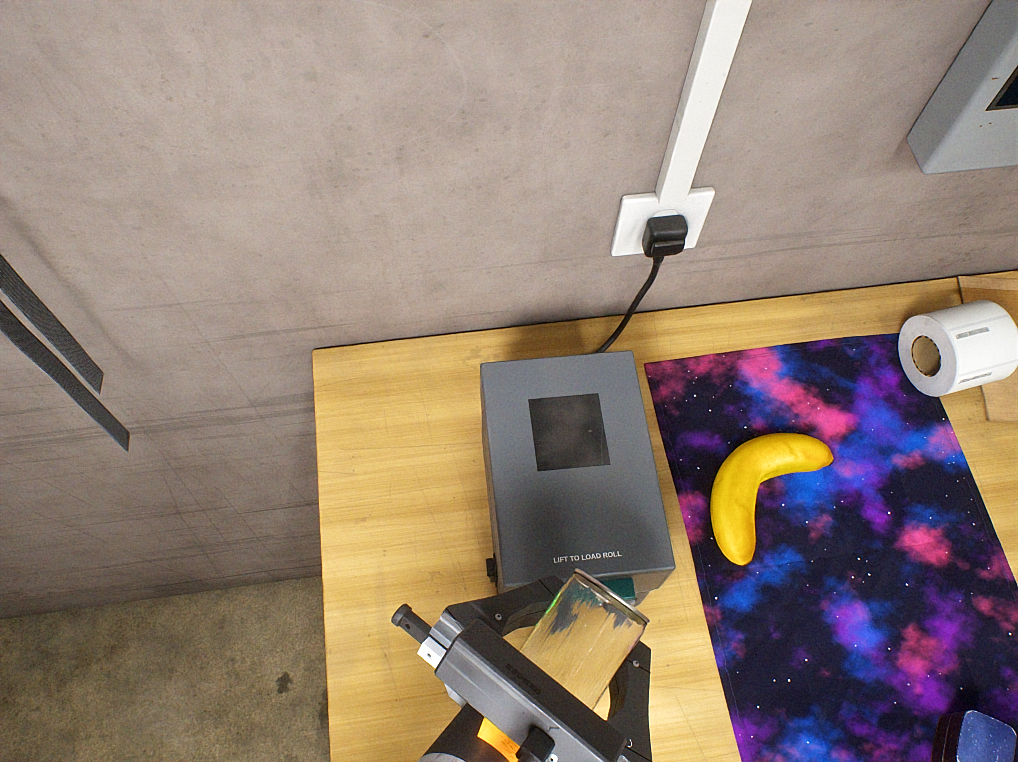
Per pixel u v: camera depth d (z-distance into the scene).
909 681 0.755
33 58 0.534
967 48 0.631
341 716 0.732
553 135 0.663
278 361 0.916
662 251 0.765
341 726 0.728
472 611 0.478
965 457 0.856
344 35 0.552
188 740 1.562
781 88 0.653
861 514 0.825
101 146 0.607
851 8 0.593
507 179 0.702
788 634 0.771
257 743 1.562
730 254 0.855
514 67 0.596
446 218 0.737
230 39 0.542
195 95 0.578
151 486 1.172
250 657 1.630
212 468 1.147
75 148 0.605
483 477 0.833
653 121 0.665
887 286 0.947
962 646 0.769
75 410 0.948
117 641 1.638
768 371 0.894
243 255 0.742
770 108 0.672
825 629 0.774
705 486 0.834
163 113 0.588
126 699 1.591
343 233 0.735
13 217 0.659
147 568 1.499
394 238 0.751
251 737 1.567
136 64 0.549
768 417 0.869
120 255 0.718
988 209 0.849
